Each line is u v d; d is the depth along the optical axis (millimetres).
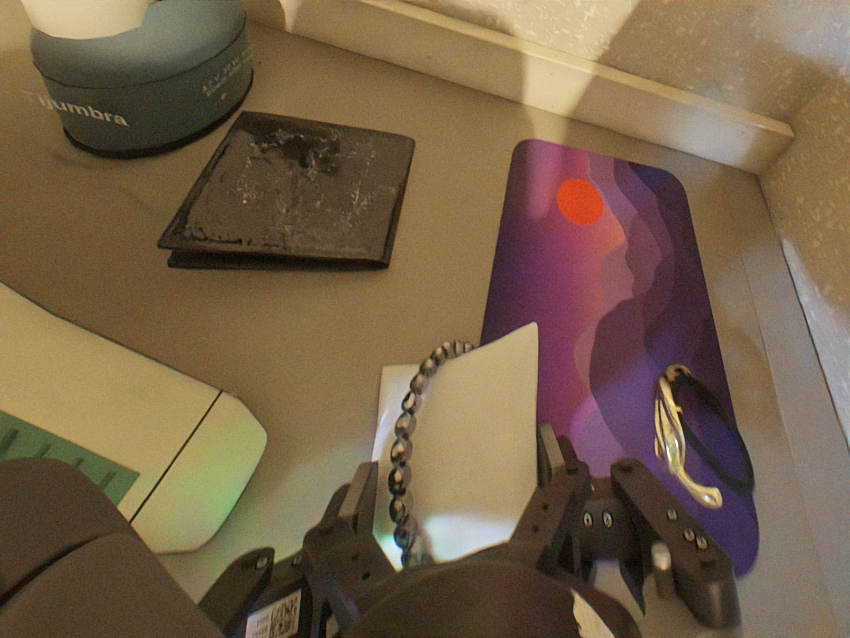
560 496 128
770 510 220
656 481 138
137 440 149
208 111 273
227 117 289
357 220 254
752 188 396
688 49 364
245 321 215
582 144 375
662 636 98
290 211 244
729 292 308
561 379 235
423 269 259
